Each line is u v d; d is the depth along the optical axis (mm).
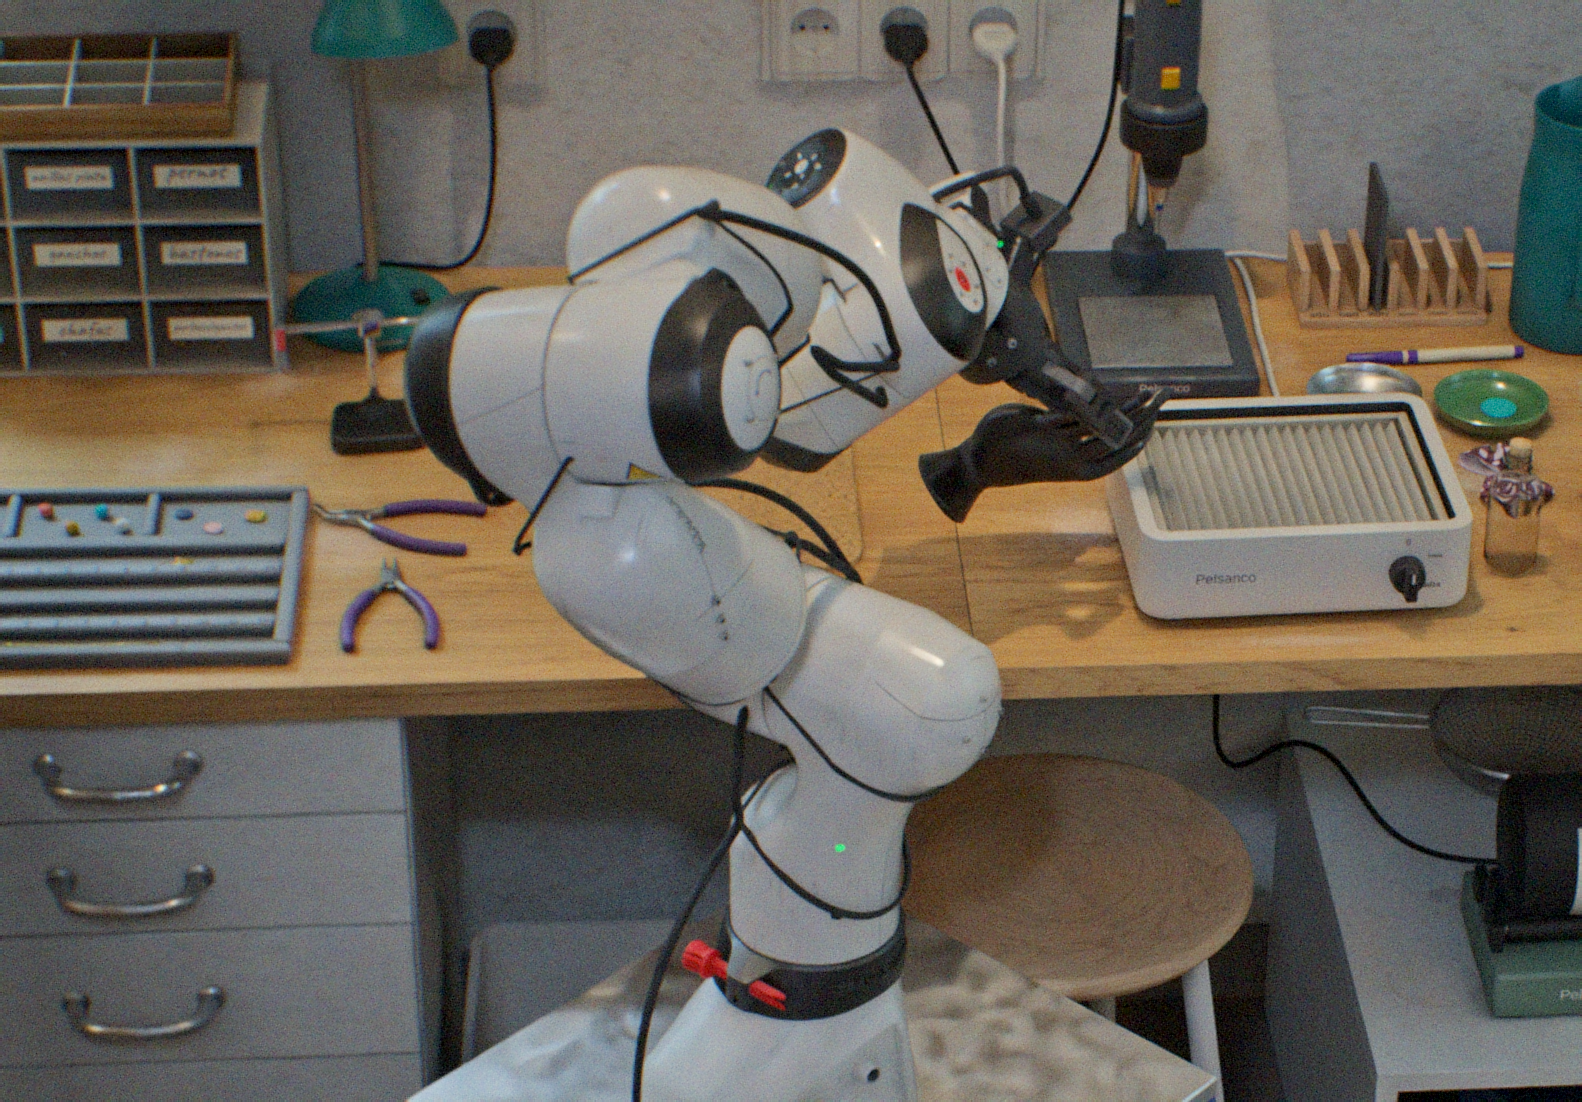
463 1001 3917
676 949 3047
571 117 3473
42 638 3003
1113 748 3867
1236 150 3560
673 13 3435
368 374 3248
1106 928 3318
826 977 2800
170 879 3082
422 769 3292
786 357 2660
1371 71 3536
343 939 3128
